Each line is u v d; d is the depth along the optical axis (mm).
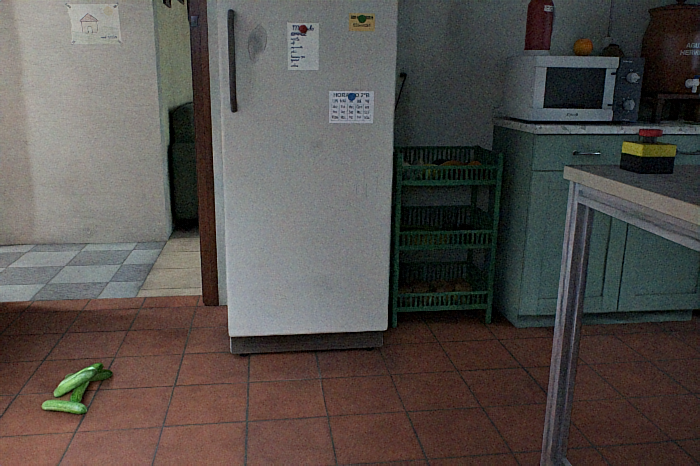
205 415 1906
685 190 967
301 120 2023
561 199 2427
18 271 3251
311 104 2015
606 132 2359
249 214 2077
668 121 2640
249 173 2042
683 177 1098
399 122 2723
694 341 2504
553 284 2515
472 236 2544
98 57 3562
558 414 1324
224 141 2006
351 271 2178
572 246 1230
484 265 2915
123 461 1674
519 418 1916
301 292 2171
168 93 4065
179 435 1798
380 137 2074
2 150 3613
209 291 2788
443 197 2838
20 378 2118
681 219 886
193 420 1877
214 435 1801
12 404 1951
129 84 3622
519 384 2129
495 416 1925
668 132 2395
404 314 2742
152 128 3701
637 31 2772
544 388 2104
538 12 2435
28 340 2418
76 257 3513
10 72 3516
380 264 2187
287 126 2022
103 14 3509
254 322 2174
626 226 2488
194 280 3152
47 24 3482
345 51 1989
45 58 3524
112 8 3508
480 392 2071
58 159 3669
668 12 2504
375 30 1986
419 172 2595
